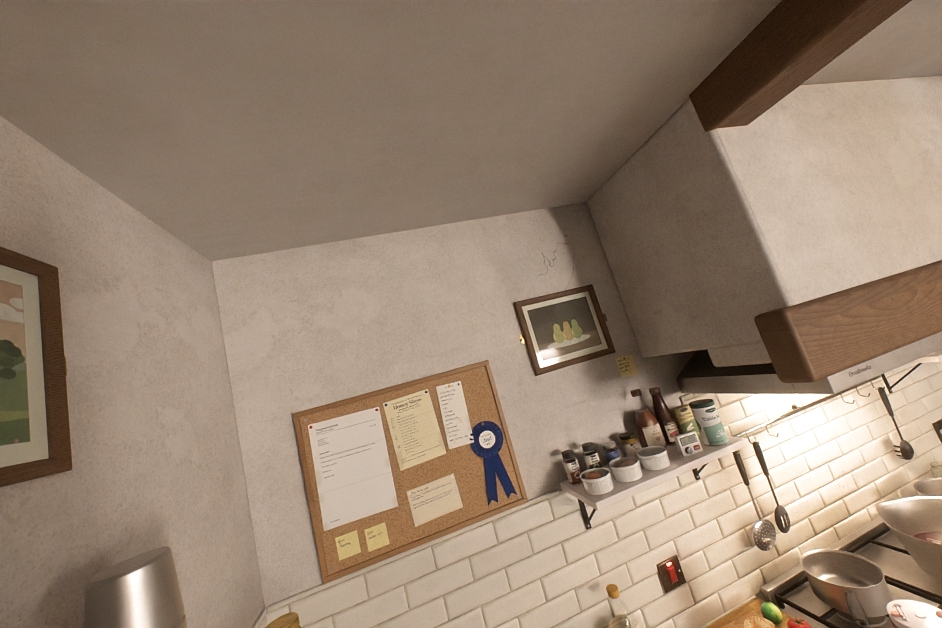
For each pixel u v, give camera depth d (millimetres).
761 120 913
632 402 1251
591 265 1345
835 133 968
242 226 926
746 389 1051
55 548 437
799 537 1259
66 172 594
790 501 1285
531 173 1069
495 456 1087
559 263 1317
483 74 659
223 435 896
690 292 1031
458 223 1266
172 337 780
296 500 965
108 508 523
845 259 860
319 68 560
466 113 746
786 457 1324
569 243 1347
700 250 970
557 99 781
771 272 812
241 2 446
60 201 568
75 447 494
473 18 549
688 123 921
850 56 927
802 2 653
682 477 1215
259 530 932
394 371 1100
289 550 936
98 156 606
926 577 1083
